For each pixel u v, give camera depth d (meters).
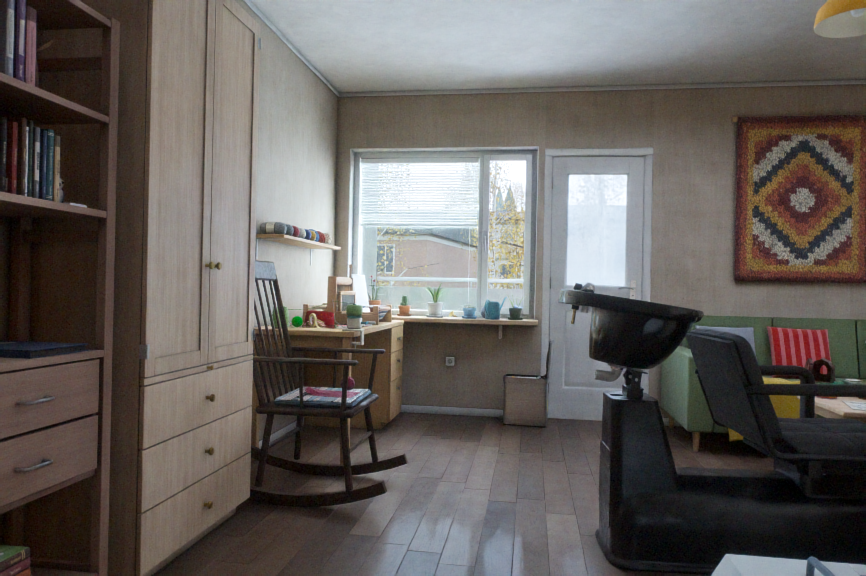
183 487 2.253
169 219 2.142
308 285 4.661
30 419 1.648
